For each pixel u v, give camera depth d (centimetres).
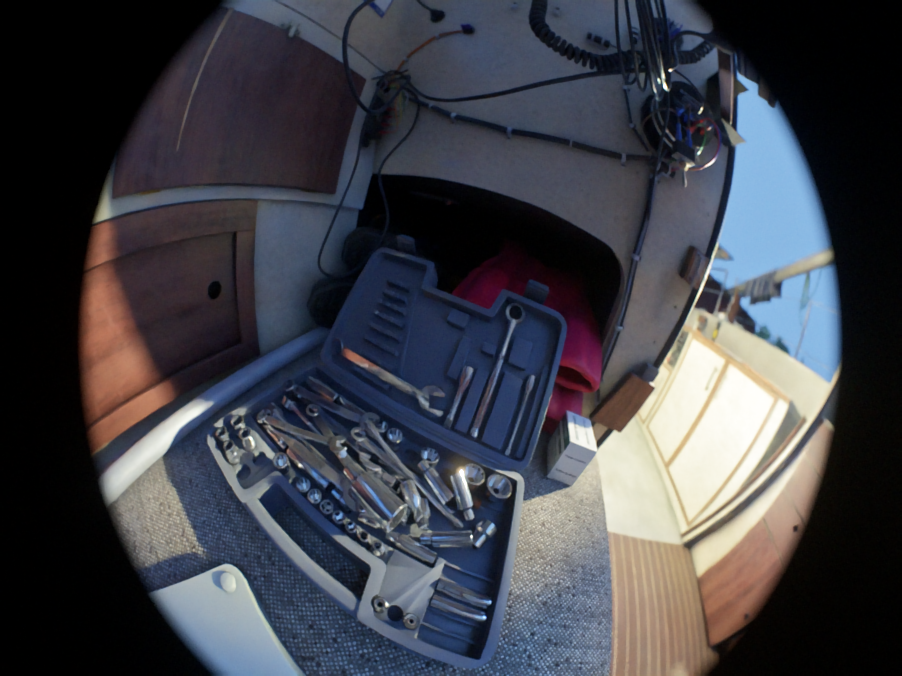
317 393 27.5
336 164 31.9
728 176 13.5
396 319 34.5
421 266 35.9
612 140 23.4
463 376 29.6
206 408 16.6
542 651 9.7
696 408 87.5
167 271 11.3
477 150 33.5
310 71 16.3
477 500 22.2
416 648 7.8
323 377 30.3
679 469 84.1
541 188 32.7
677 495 76.0
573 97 22.5
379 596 11.2
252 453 16.1
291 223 31.0
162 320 11.8
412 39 24.0
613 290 44.7
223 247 19.6
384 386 30.1
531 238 102.3
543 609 13.9
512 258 55.7
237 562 8.4
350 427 26.6
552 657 9.0
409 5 18.0
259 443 17.5
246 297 25.5
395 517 16.3
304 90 17.9
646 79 9.3
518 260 56.4
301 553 10.8
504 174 34.0
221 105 8.2
